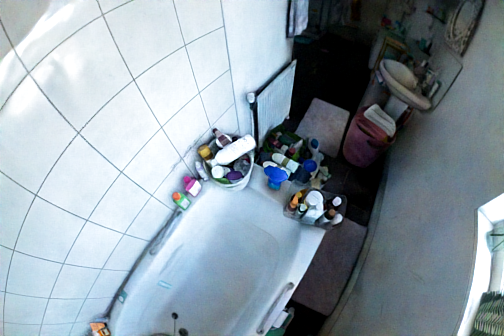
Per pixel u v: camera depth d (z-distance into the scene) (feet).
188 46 1.544
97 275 1.570
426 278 1.319
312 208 2.115
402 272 1.885
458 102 1.633
